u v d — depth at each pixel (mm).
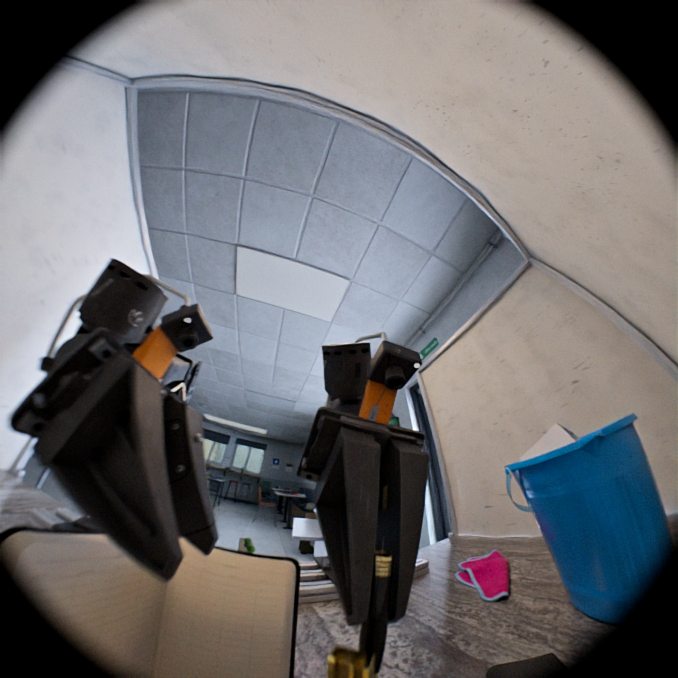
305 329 2191
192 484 70
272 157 901
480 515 407
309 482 4727
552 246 279
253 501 4931
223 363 2820
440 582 193
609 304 205
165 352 113
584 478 88
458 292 1583
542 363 398
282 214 1234
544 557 135
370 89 159
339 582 51
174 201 1024
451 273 1536
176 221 1160
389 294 1789
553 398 338
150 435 55
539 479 139
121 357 61
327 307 1918
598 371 231
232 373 3043
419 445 130
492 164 197
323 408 133
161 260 1425
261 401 3834
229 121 664
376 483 82
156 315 142
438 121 177
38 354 168
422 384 959
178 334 120
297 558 1453
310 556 1547
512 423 448
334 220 1276
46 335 186
